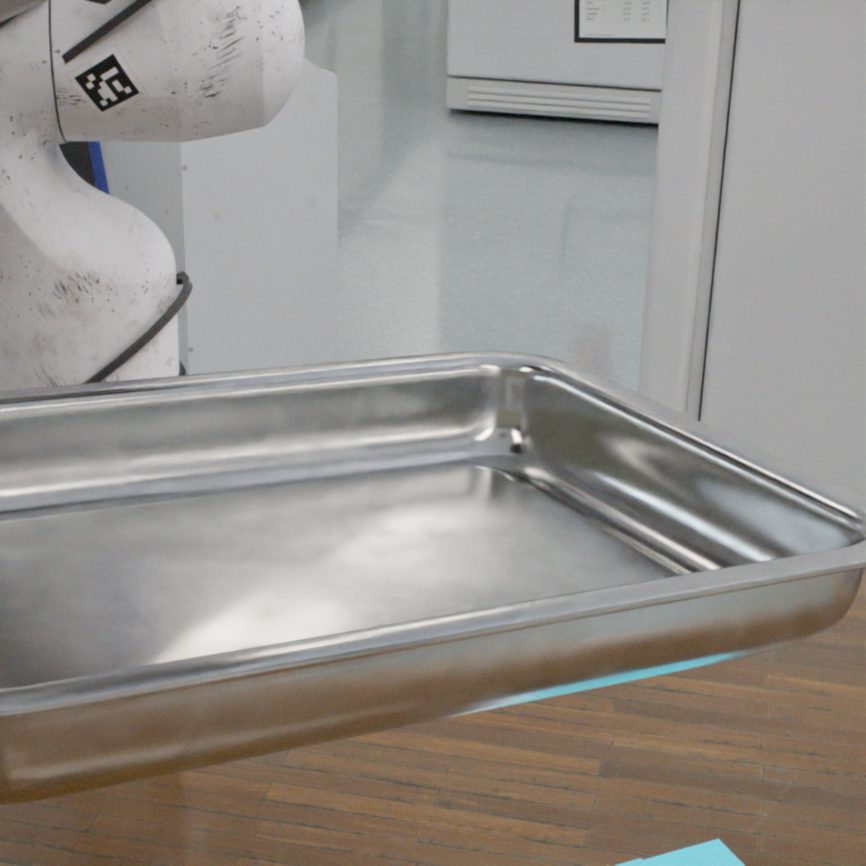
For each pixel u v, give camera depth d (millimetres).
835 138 1614
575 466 501
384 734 729
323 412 498
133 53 904
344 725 339
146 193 2455
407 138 4320
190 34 905
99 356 973
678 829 676
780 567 373
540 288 3351
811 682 774
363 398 503
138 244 976
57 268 948
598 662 365
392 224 3690
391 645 324
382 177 4006
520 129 4426
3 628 374
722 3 1591
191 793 689
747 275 1681
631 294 3333
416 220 3719
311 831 669
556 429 512
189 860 652
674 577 364
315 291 2531
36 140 934
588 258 3520
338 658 319
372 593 405
